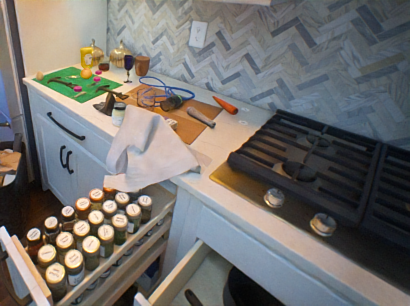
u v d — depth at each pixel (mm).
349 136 852
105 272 728
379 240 542
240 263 689
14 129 1567
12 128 1559
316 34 897
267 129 951
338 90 900
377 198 605
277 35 987
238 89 1165
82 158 1211
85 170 1245
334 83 901
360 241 555
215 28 1160
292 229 590
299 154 820
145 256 939
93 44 1561
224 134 935
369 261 517
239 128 971
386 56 787
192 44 1264
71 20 1507
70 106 1129
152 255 906
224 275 886
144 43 1501
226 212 648
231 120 1023
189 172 757
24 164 1537
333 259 528
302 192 632
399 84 785
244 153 765
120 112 946
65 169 1409
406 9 730
